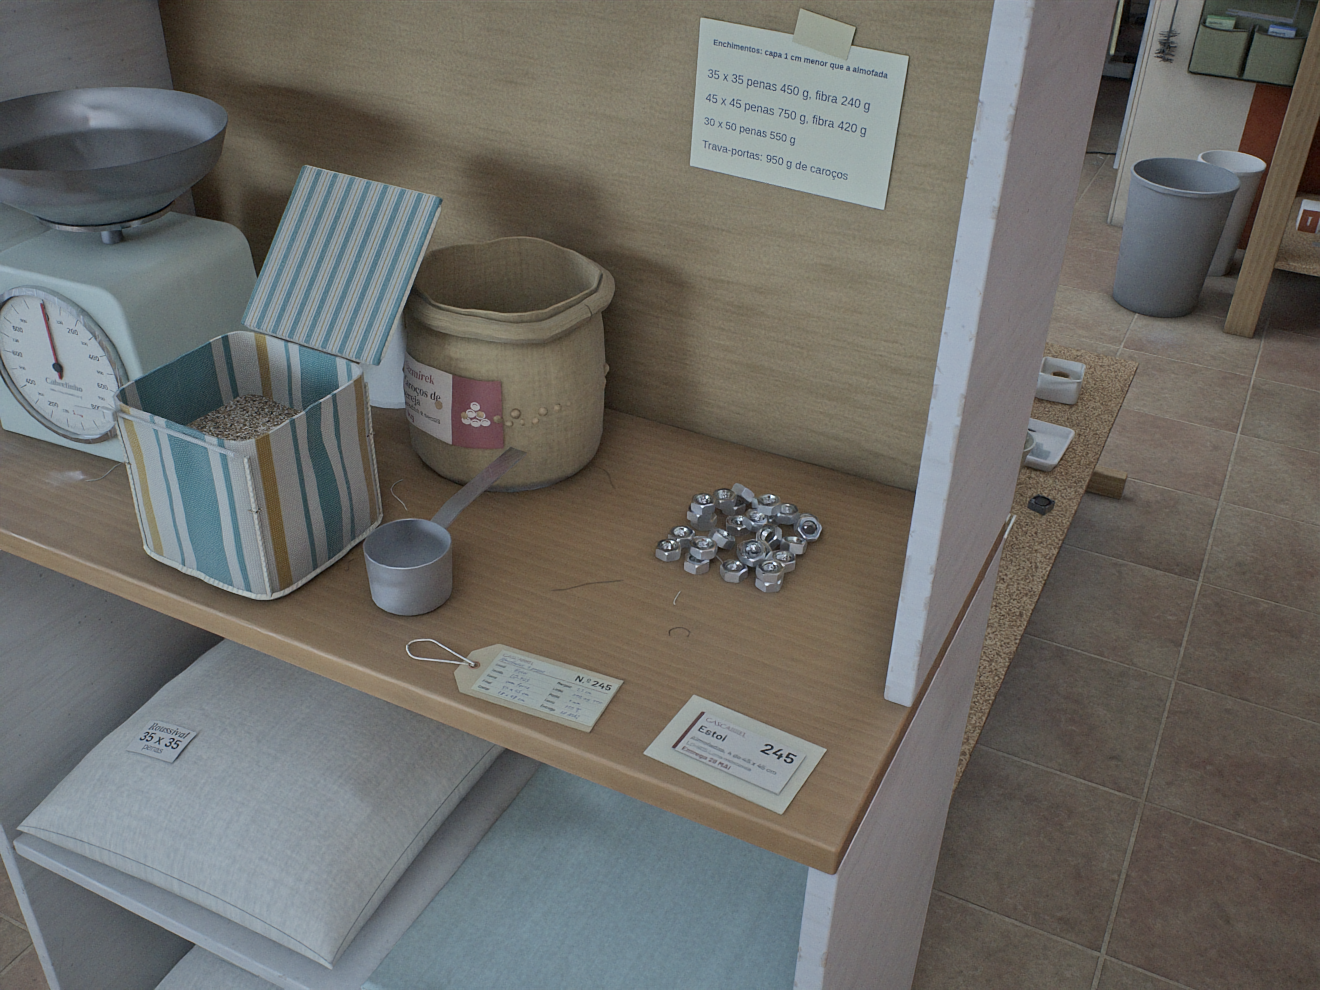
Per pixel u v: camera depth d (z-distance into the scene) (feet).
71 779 3.919
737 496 3.224
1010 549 6.320
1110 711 6.829
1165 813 6.236
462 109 3.372
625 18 3.044
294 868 3.620
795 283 3.181
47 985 5.281
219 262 3.313
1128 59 17.283
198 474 2.749
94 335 3.081
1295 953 5.580
